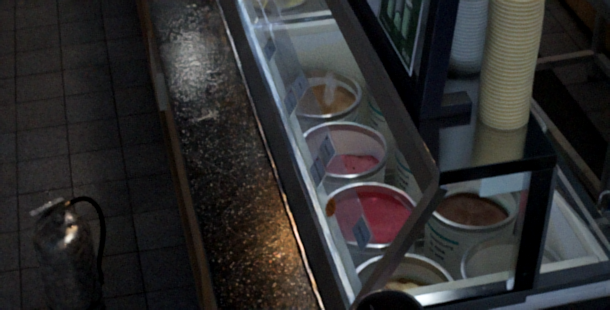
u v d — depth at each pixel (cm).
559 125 420.2
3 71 454.7
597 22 430.3
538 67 432.2
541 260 217.7
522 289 222.0
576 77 448.6
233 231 248.1
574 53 437.1
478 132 205.4
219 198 257.6
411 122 208.8
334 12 256.9
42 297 345.4
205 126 281.2
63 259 310.1
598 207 243.6
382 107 225.2
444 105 207.8
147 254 362.2
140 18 477.8
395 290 205.7
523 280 220.4
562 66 455.4
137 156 405.9
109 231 371.6
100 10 495.9
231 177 264.1
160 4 333.6
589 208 243.7
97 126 421.7
